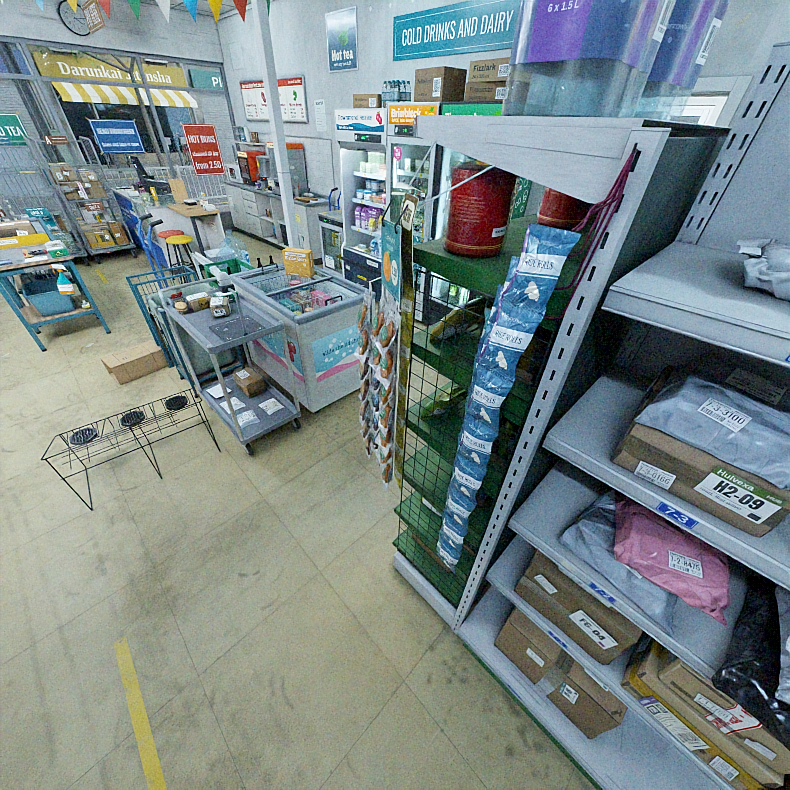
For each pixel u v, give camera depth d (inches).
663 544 30.49
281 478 86.22
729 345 19.44
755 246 22.47
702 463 23.47
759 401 23.45
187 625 60.78
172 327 89.90
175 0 183.86
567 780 47.51
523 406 31.03
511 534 52.74
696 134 41.25
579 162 20.57
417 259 32.81
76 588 65.03
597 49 19.69
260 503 80.45
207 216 168.39
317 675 55.78
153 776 46.76
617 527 34.18
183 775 46.93
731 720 30.19
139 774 46.89
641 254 27.48
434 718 52.11
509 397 31.75
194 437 96.46
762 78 25.30
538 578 40.74
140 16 190.62
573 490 42.46
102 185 191.70
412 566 64.94
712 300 20.74
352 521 77.47
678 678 32.43
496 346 24.63
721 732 31.36
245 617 61.99
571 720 47.00
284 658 57.43
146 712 51.78
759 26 76.30
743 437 21.89
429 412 44.11
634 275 23.97
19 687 53.64
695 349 34.51
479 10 112.13
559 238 20.87
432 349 37.25
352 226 167.96
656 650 36.12
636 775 43.57
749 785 30.97
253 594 65.02
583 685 42.62
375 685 54.98
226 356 112.47
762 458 21.29
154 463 88.87
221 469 87.94
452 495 35.72
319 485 84.88
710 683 30.42
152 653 57.48
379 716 52.13
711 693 30.51
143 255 220.35
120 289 176.59
